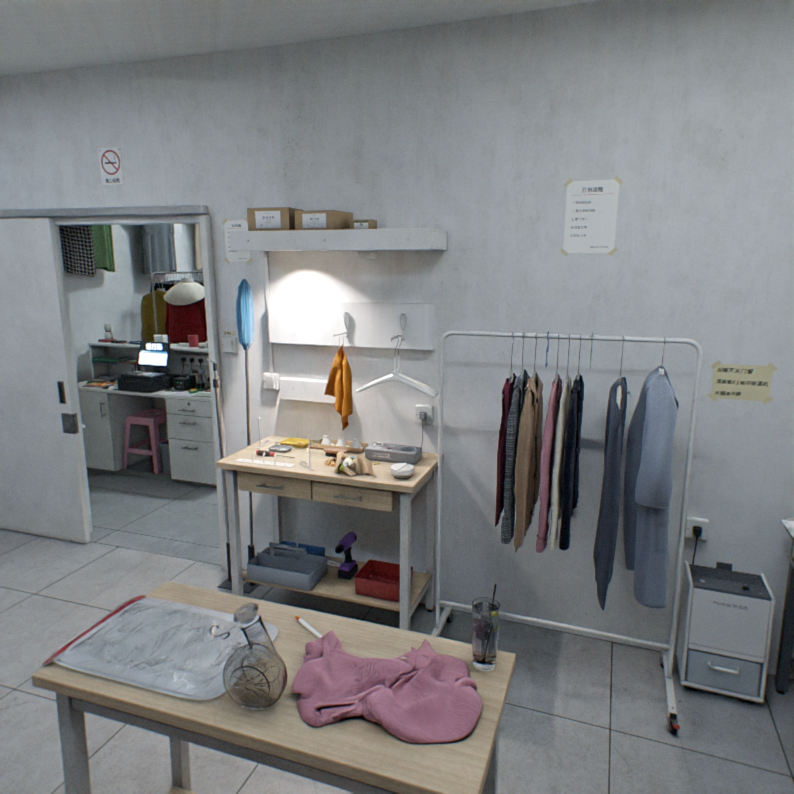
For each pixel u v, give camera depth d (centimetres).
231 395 347.2
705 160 248.0
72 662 148.1
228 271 332.0
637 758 231.0
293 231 283.7
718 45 239.6
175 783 192.3
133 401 538.9
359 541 337.4
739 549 272.1
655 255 260.4
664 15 243.5
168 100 323.9
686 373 265.3
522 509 238.8
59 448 393.3
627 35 248.8
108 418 516.4
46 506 407.3
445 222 287.4
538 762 228.4
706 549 276.8
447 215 286.4
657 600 233.9
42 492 406.0
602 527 234.0
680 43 243.5
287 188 311.0
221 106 314.4
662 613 289.0
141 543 403.5
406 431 315.0
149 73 324.6
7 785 221.0
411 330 298.1
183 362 533.7
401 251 297.3
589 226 266.8
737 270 251.6
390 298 303.8
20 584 354.3
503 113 269.8
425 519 321.1
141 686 140.2
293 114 302.3
